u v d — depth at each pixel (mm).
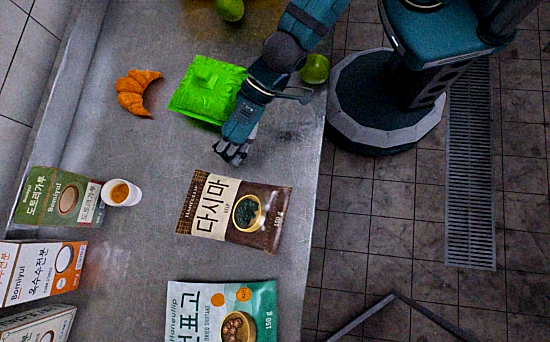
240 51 766
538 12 1661
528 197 1441
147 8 817
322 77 681
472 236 1503
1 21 598
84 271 665
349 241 1454
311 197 667
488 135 1523
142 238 673
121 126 741
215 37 781
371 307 1365
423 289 1382
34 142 659
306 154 690
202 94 638
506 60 1609
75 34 731
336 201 1502
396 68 1286
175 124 732
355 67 1383
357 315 1377
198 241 662
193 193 661
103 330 634
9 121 638
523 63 1599
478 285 1369
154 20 807
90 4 766
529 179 1460
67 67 719
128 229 680
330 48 749
